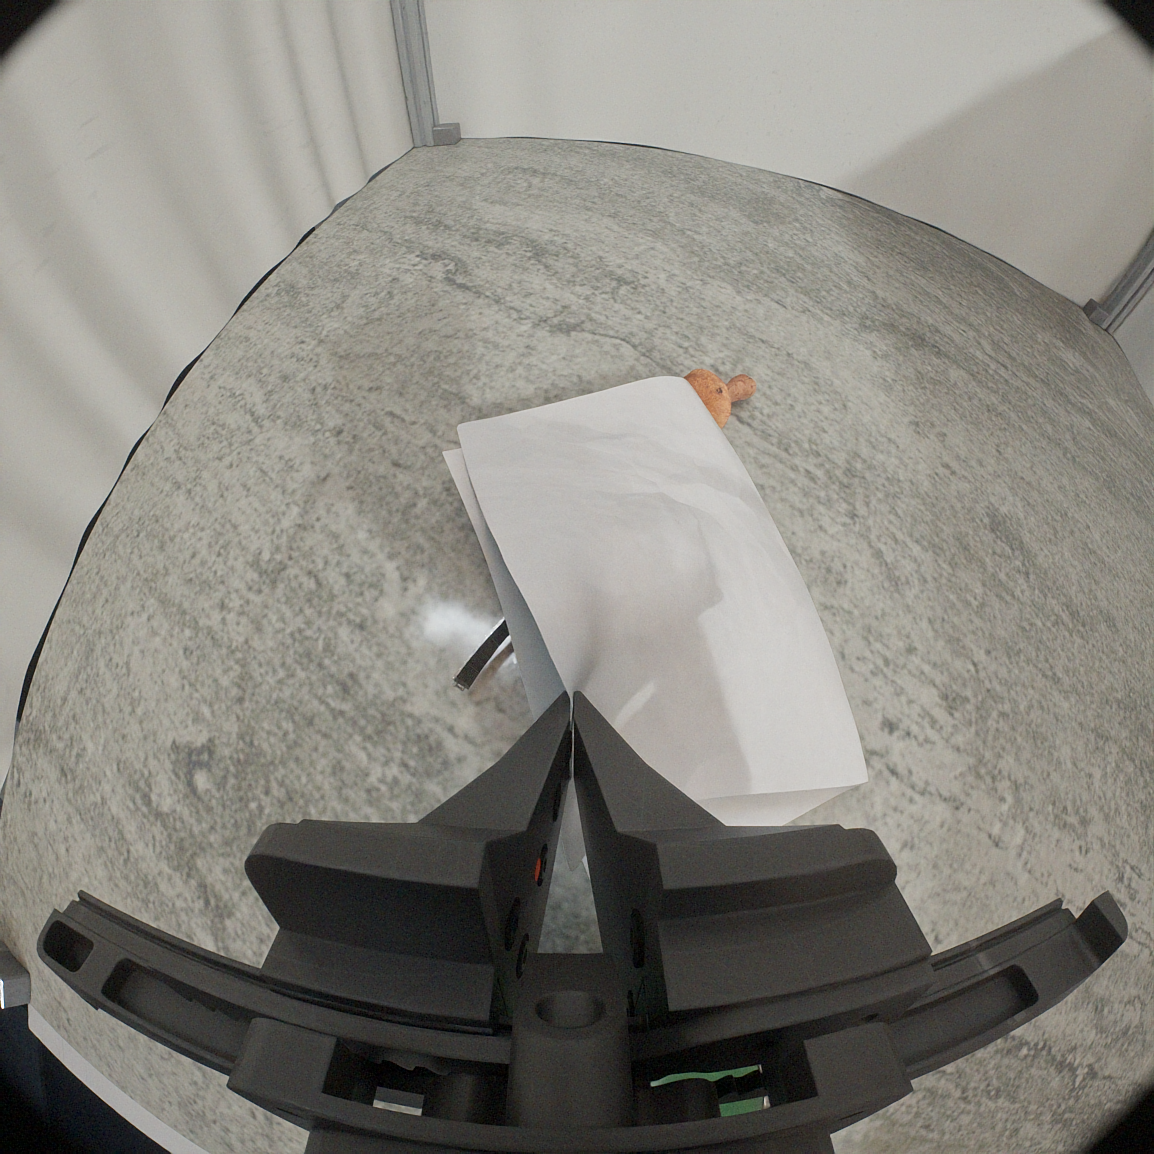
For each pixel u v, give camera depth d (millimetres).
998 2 159
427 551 242
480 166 450
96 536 243
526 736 96
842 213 435
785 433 279
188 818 178
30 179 108
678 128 456
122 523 247
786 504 257
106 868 158
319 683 212
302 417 280
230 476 261
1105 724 198
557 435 216
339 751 199
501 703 212
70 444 213
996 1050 122
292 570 236
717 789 164
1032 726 202
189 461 267
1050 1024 120
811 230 403
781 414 285
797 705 169
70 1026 104
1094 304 407
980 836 180
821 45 305
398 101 419
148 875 162
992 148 327
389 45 346
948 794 191
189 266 266
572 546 139
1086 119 217
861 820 189
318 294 339
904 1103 118
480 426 226
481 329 312
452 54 390
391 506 252
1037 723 203
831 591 236
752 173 465
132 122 152
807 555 245
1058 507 268
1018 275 438
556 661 112
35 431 182
